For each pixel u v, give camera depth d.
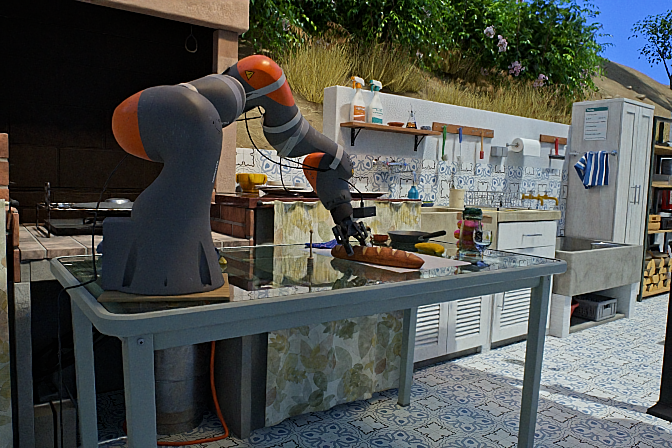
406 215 2.399
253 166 2.739
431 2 5.278
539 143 4.078
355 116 3.010
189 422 2.067
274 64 1.450
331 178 1.653
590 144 4.419
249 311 1.061
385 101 3.255
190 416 2.049
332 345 2.203
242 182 2.587
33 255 1.529
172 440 1.988
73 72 2.344
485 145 3.875
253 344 2.057
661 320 4.068
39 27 2.248
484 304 3.082
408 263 1.532
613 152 4.231
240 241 1.931
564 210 4.603
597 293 4.299
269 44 4.681
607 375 2.831
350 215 1.655
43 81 2.276
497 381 2.705
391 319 2.398
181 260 1.073
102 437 1.988
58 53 2.302
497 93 4.518
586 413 2.343
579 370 2.898
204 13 2.182
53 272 1.427
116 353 2.434
